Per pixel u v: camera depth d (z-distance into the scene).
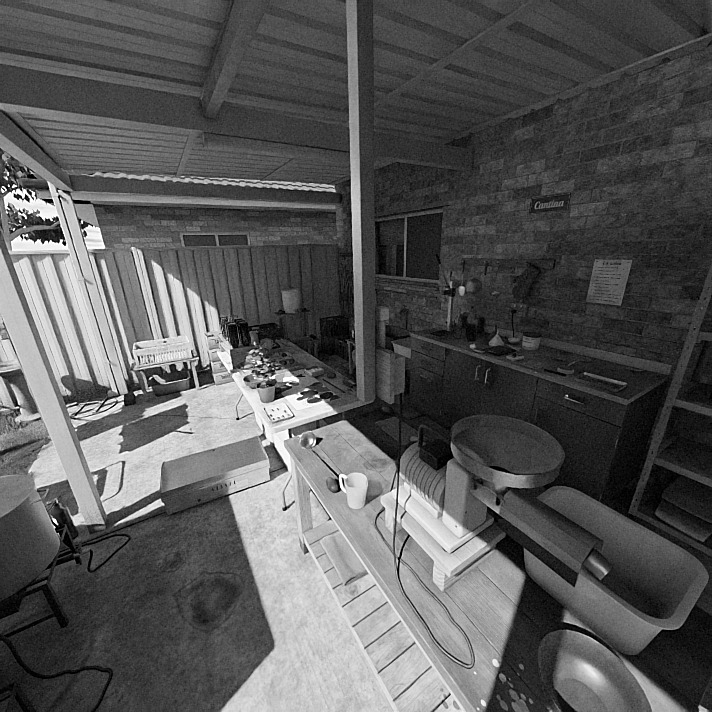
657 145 1.874
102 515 2.090
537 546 0.754
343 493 1.322
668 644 0.800
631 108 1.938
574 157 2.234
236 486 2.364
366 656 1.324
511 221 2.706
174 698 1.300
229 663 1.405
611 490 2.050
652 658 0.774
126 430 3.283
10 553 1.392
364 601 1.474
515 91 2.056
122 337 4.094
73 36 1.341
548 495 1.030
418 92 2.004
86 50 1.436
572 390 1.985
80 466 1.940
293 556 1.885
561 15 1.359
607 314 2.250
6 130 1.840
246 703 1.280
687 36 1.553
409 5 1.258
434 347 2.957
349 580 1.554
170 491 2.137
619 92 1.970
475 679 0.746
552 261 2.469
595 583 0.762
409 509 1.037
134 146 2.752
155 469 2.678
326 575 1.597
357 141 0.662
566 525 0.689
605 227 2.165
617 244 2.125
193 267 4.279
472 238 3.062
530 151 2.471
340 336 5.368
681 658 0.773
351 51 0.622
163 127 1.733
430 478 0.976
